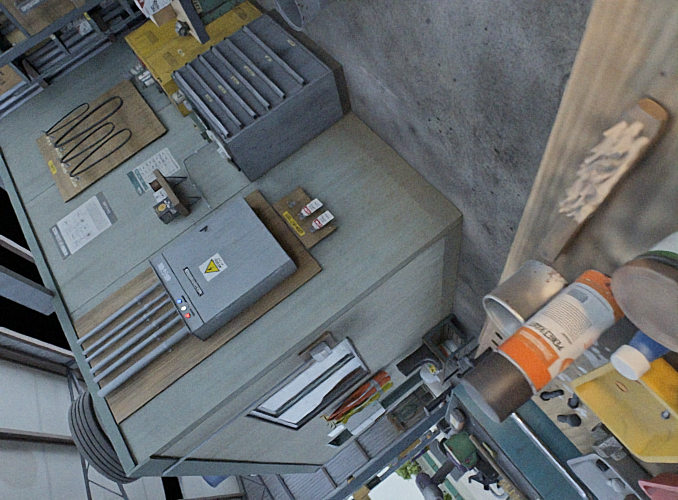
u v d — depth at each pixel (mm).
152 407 2820
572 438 1021
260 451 4159
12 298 3043
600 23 327
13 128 4165
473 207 2810
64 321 3167
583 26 1356
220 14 1812
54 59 4305
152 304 3062
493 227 2753
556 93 1630
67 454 6900
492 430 1195
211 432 3030
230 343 2906
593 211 441
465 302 4209
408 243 2977
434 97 2366
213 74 3272
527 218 591
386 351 4328
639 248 445
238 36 3398
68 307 3233
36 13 2026
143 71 4152
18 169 3921
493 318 690
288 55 3216
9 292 2993
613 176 388
